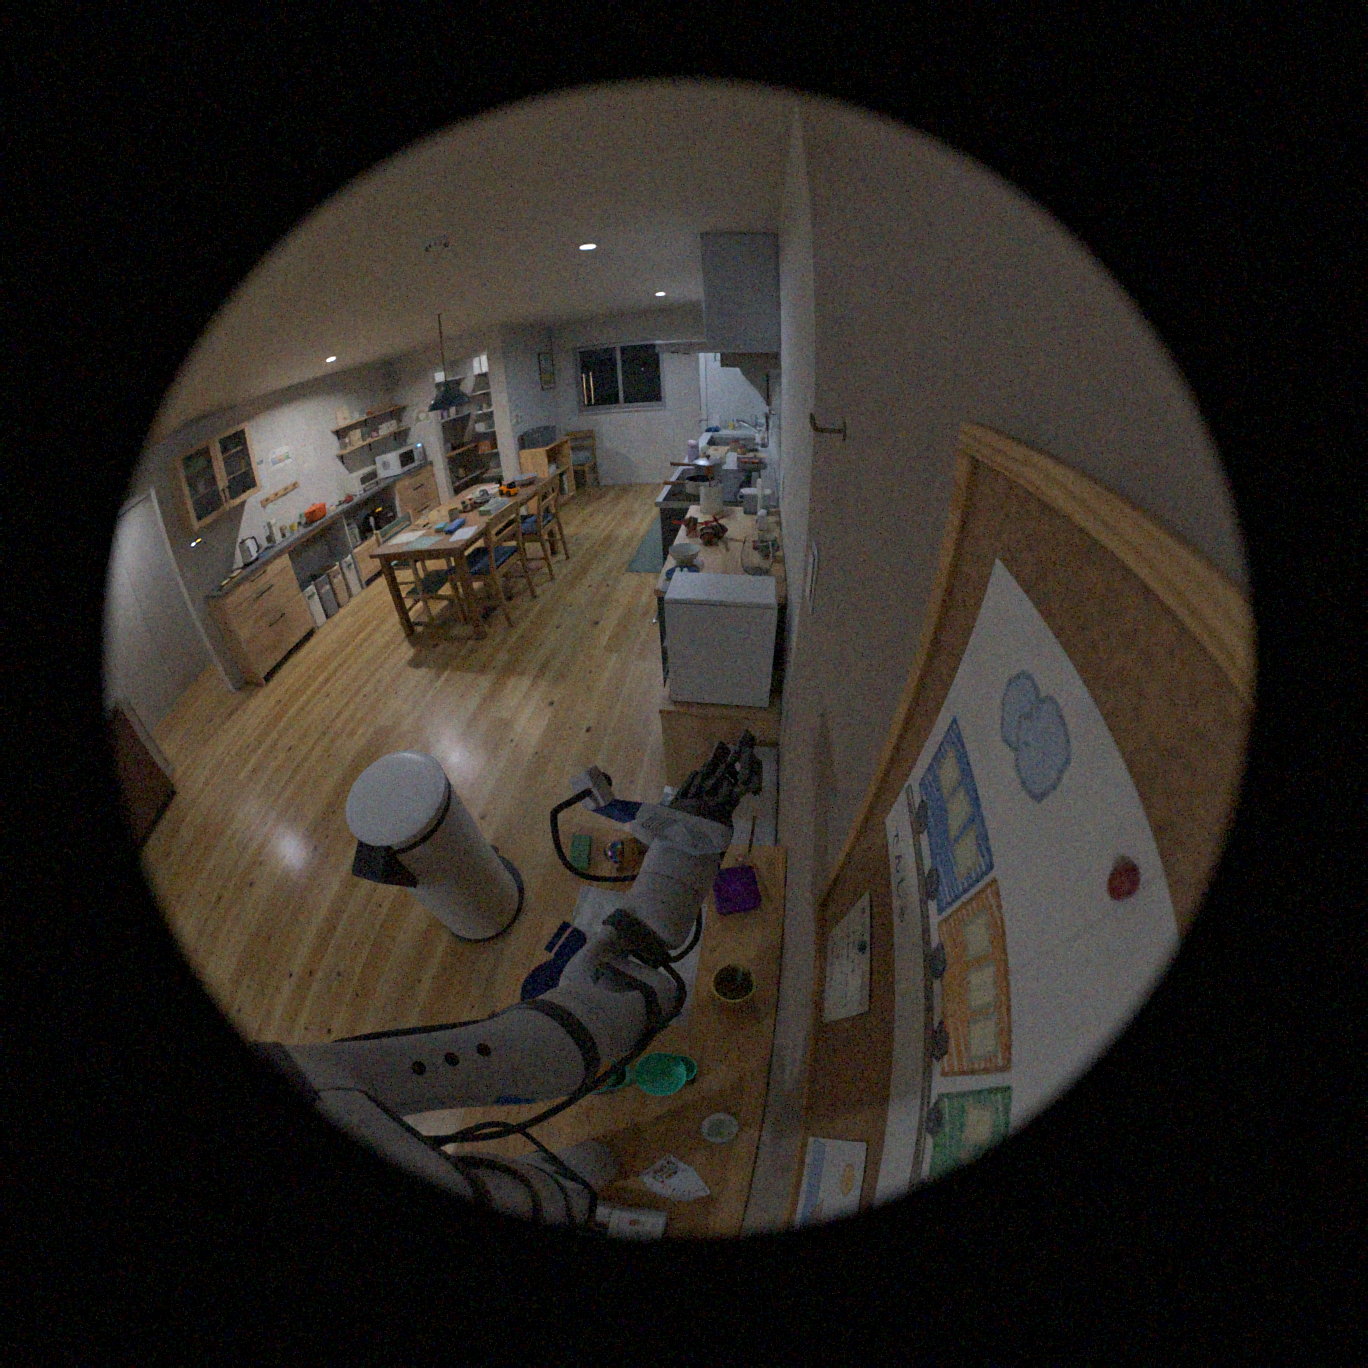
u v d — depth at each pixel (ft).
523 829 5.734
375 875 2.852
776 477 8.068
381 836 3.059
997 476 0.462
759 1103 1.541
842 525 1.814
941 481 0.746
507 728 7.327
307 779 6.181
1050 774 0.340
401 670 8.766
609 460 18.322
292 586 9.276
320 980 3.394
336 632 10.354
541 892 2.711
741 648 4.435
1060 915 0.262
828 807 1.743
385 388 12.612
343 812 5.711
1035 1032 0.217
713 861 1.377
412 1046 0.424
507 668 8.666
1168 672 0.185
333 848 5.137
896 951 0.646
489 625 10.013
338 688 8.321
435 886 3.523
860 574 1.486
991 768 0.472
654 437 17.455
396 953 4.021
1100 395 0.251
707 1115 1.502
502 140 1.458
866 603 1.395
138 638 6.187
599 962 1.069
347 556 11.735
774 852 2.923
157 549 6.593
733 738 5.000
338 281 3.090
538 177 2.301
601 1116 1.490
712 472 6.549
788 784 3.396
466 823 3.872
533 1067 0.543
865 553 1.413
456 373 16.294
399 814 3.244
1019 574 0.430
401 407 13.488
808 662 2.828
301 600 9.687
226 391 4.744
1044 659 0.374
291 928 3.872
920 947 0.555
